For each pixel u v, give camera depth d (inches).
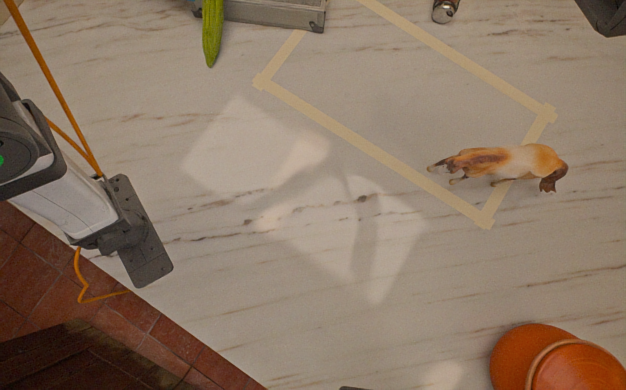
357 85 22.67
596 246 21.14
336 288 20.78
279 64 22.87
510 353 17.74
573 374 15.46
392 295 20.72
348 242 21.18
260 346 20.30
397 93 22.59
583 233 21.26
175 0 23.57
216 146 22.07
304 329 20.44
